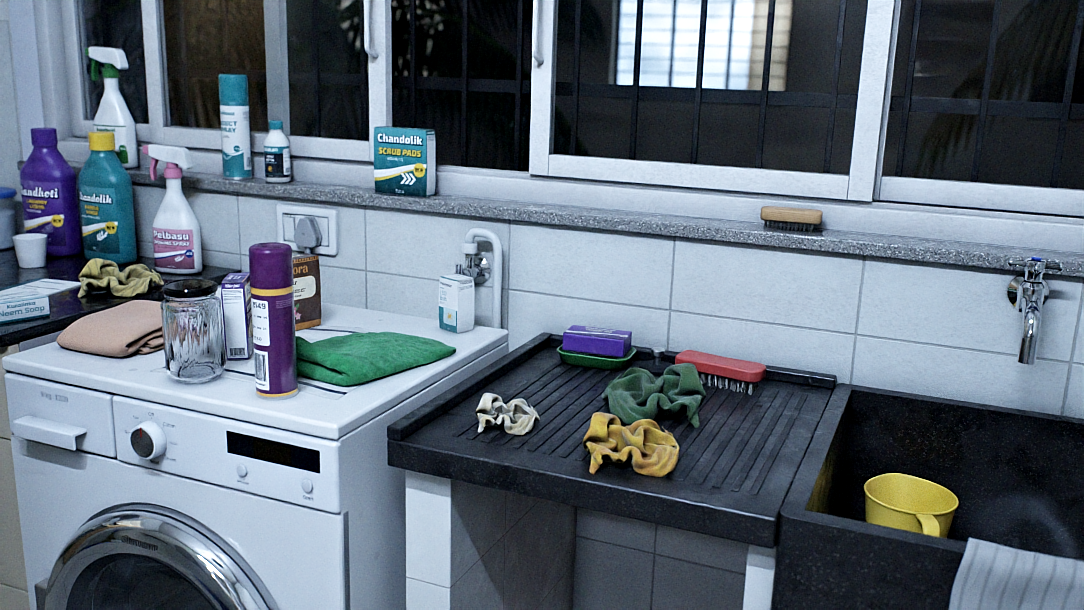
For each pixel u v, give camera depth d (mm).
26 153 2183
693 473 1207
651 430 1262
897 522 1373
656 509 1150
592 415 1266
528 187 1769
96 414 1396
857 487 1552
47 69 2173
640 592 1780
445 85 1911
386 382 1395
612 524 1773
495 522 1452
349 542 1291
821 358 1557
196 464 1338
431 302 1825
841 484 1561
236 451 1302
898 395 1498
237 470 1304
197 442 1328
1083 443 1406
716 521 1122
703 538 1706
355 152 1911
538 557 1639
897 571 1051
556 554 1720
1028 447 1437
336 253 1880
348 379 1356
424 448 1265
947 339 1475
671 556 1739
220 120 1940
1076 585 976
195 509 1363
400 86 1951
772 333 1580
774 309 1570
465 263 1730
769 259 1556
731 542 1687
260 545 1328
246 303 1459
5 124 2169
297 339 1405
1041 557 998
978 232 1487
